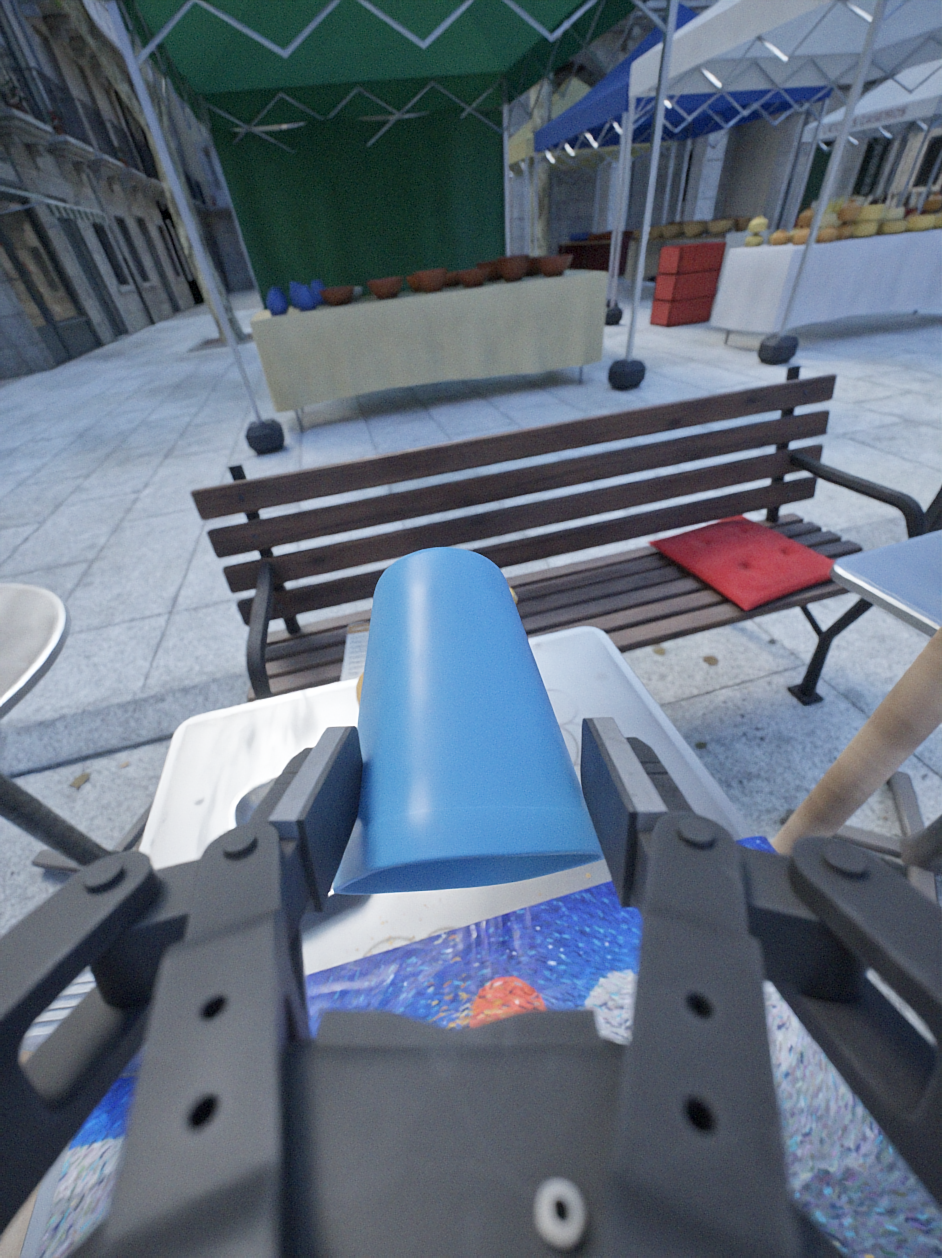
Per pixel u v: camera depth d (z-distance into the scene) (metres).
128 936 0.066
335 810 0.098
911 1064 0.057
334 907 0.412
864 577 0.693
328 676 1.046
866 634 1.598
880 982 0.892
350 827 0.108
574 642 0.644
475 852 0.092
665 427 1.150
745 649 1.598
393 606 0.141
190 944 0.053
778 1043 0.316
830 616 1.683
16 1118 0.052
